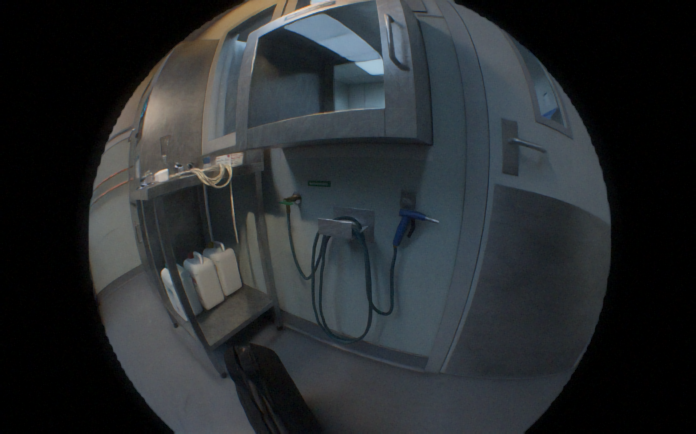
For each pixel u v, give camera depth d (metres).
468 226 0.655
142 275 1.596
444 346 0.829
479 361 0.772
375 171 0.750
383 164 0.730
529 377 0.651
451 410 0.666
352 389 0.850
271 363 0.556
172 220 1.098
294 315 1.199
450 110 0.566
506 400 0.602
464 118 0.556
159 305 1.236
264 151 0.936
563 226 0.476
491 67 0.421
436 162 0.649
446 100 0.559
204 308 1.004
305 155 0.851
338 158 0.794
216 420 0.556
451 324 0.785
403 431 0.610
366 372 0.946
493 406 0.604
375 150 0.726
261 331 1.191
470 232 0.658
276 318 1.174
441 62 0.505
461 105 0.543
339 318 1.050
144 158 0.792
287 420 0.368
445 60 0.495
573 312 0.487
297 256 1.038
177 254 1.162
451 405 0.694
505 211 0.583
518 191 0.541
